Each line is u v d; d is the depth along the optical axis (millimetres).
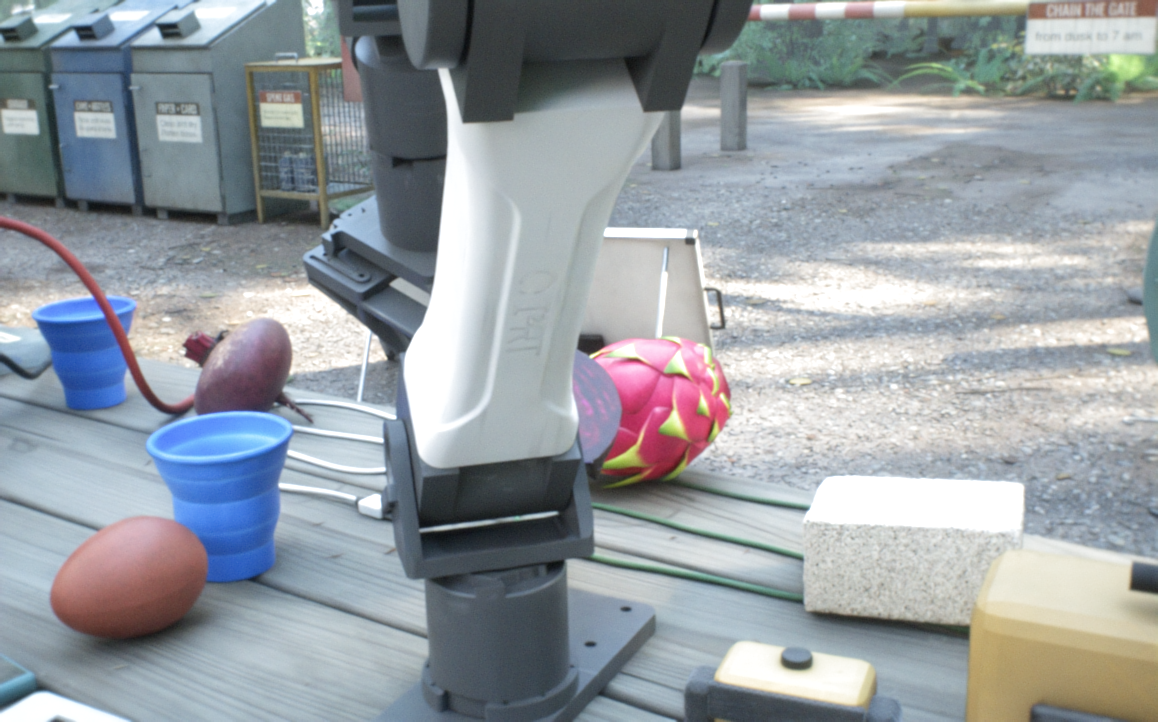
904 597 632
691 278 3544
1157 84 12124
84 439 974
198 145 6686
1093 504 2822
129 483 881
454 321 471
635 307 3692
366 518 805
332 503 831
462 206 433
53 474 904
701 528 770
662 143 8136
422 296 3879
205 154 6671
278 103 6489
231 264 5787
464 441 515
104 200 7251
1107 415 3373
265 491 717
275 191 6665
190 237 6492
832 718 509
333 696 602
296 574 731
